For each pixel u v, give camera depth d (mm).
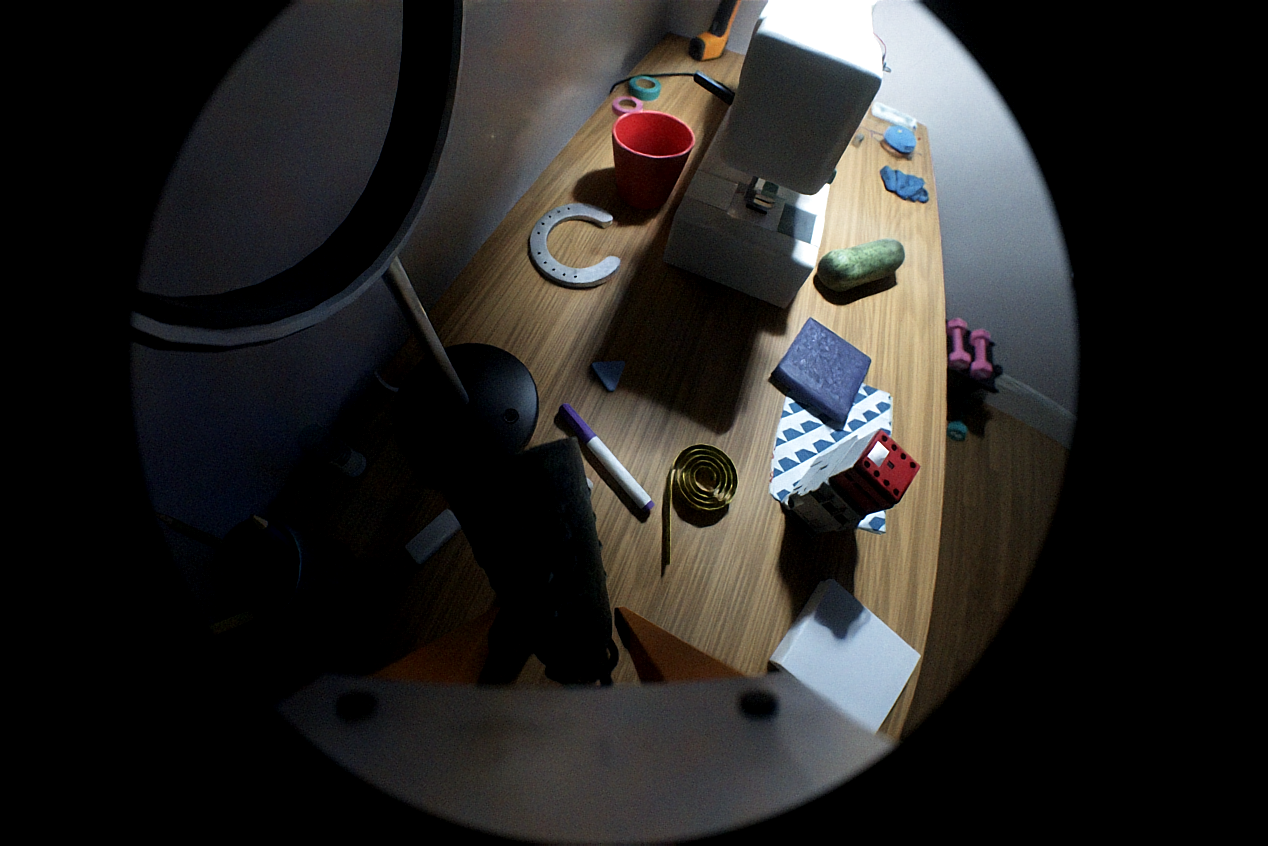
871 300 545
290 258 305
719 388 464
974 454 1263
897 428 456
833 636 329
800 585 372
